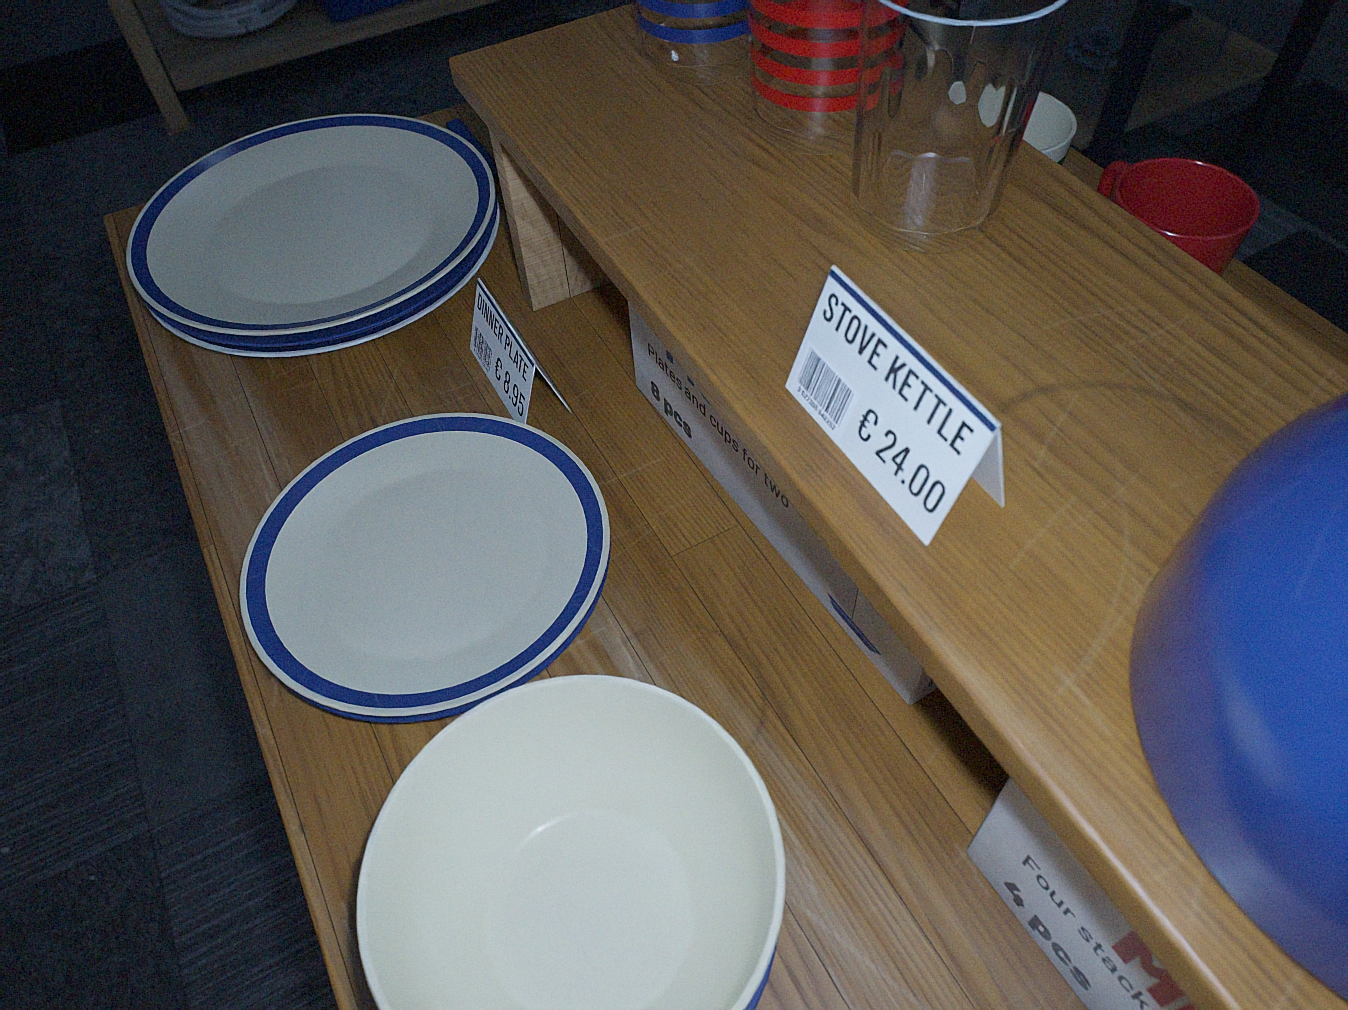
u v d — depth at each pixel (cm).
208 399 63.3
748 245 44.0
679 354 41.1
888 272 42.5
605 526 52.4
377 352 65.4
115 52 279.8
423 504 55.4
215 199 72.2
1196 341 39.1
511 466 56.5
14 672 155.1
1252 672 23.2
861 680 49.0
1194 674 25.4
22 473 181.2
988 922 41.7
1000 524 34.0
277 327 61.3
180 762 144.4
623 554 54.4
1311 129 231.6
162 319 63.8
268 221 70.9
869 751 46.7
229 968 126.5
